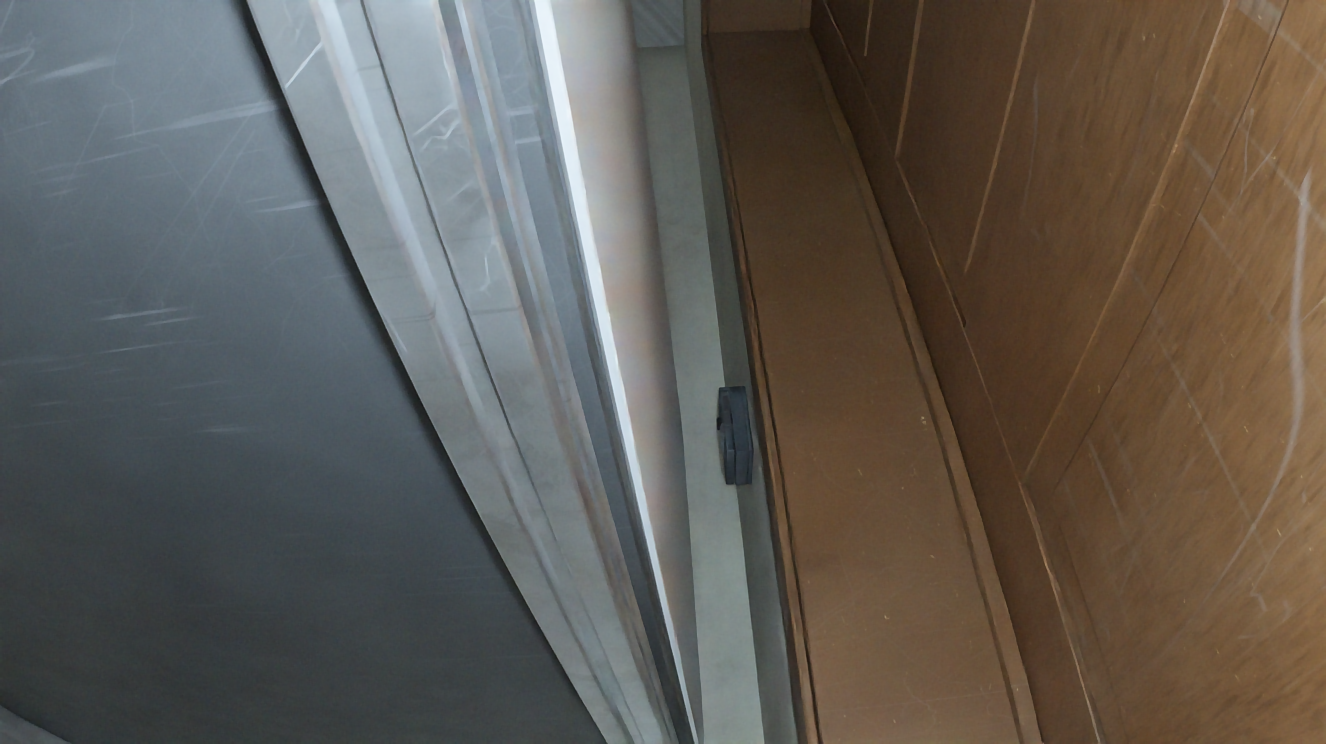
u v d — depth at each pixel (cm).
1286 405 36.5
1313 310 34.0
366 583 49.8
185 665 61.5
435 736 76.1
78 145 24.5
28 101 22.8
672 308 196.9
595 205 35.3
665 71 274.5
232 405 35.8
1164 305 47.8
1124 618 53.8
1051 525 67.2
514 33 23.6
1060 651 63.8
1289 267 35.6
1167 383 48.0
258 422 36.8
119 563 47.4
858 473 87.6
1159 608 49.1
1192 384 45.2
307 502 42.3
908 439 90.3
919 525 83.0
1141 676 51.1
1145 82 46.7
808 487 86.6
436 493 42.2
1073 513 62.2
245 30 22.4
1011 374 73.5
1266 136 36.2
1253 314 38.9
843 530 83.0
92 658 61.1
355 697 66.8
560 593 42.5
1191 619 45.3
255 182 26.7
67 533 44.4
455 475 41.0
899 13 97.5
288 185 27.0
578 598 44.1
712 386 180.6
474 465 32.1
